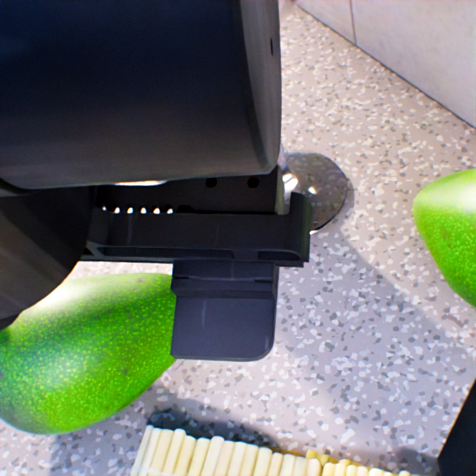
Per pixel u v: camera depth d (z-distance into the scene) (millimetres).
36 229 180
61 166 113
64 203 190
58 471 299
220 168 115
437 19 344
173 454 280
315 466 270
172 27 94
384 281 324
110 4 93
